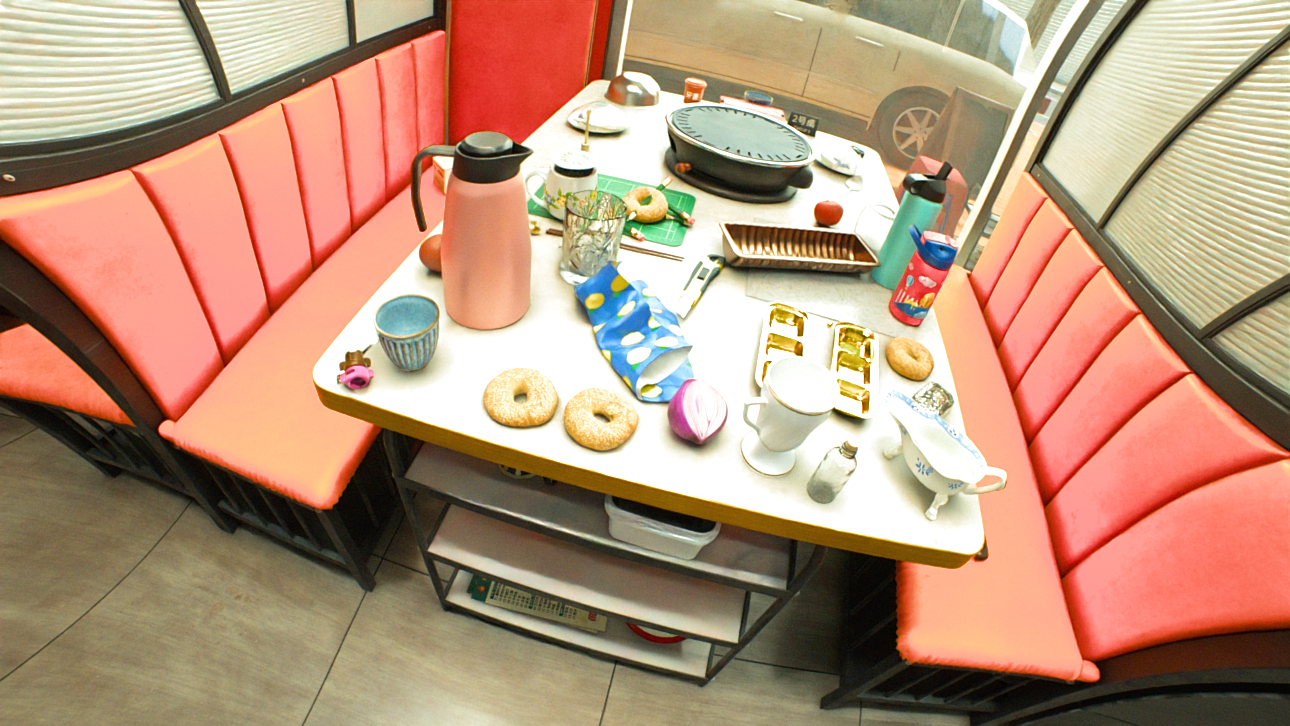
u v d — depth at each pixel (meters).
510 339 0.778
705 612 0.985
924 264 0.878
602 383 0.747
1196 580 0.707
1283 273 0.752
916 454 0.664
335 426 0.967
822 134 1.637
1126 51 1.154
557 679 1.133
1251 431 0.705
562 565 1.010
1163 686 0.822
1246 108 0.873
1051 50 1.429
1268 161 0.816
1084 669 0.832
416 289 0.822
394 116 1.419
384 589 1.199
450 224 0.682
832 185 1.346
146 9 0.718
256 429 0.920
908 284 0.918
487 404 0.670
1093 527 0.926
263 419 0.936
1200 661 0.709
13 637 0.965
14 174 0.627
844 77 3.376
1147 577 0.773
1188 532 0.727
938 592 0.913
